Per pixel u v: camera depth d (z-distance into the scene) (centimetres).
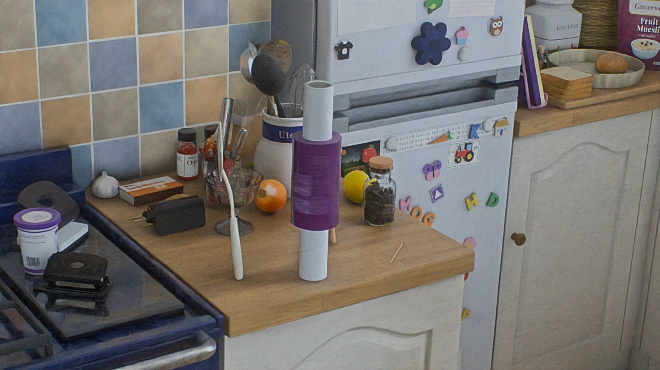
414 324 218.4
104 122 238.6
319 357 208.1
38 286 198.4
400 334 217.8
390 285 208.7
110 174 243.1
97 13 230.3
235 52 250.3
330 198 198.0
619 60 320.4
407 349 219.5
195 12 242.0
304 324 203.4
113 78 236.5
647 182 327.9
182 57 243.8
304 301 198.8
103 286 197.1
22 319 191.4
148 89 241.7
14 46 223.1
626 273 335.8
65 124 233.9
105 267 196.6
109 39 233.5
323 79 254.4
